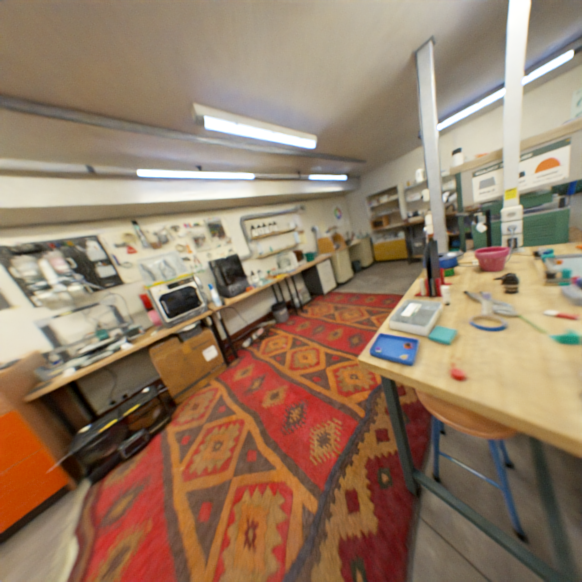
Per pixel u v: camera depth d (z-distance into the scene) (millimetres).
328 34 1053
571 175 1182
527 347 581
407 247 3905
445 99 2164
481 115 3059
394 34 1180
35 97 994
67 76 933
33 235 1678
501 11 1301
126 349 1621
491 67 1861
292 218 3735
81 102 1059
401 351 689
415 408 1186
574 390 453
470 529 754
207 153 1812
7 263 1586
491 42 1537
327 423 1243
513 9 1029
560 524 651
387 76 1504
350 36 1102
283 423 1330
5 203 1330
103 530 1089
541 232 1336
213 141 1598
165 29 846
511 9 1032
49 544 1130
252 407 1537
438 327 739
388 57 1329
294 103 1479
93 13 762
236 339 2812
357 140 2511
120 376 2000
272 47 1030
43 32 786
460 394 499
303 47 1078
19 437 1213
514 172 1180
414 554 735
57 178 1470
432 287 994
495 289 919
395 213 4411
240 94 1257
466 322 750
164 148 1578
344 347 1929
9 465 1197
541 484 726
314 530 842
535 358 543
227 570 823
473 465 902
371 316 2365
